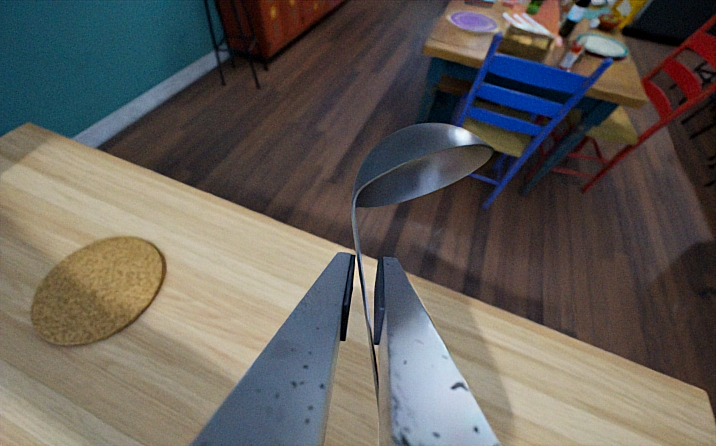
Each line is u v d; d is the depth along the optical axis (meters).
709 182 1.986
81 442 0.333
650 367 1.241
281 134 1.976
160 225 0.510
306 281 0.467
